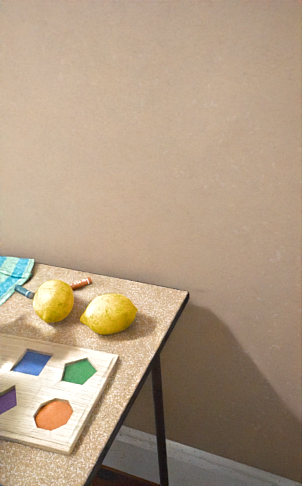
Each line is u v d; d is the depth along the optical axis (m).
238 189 0.868
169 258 1.009
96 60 0.846
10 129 0.992
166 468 1.202
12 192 1.079
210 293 1.015
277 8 0.704
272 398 1.103
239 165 0.844
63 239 1.095
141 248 1.023
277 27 0.716
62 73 0.883
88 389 0.777
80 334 0.907
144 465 1.407
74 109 0.912
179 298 0.982
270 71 0.749
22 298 1.014
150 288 1.016
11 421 0.736
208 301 1.029
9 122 0.984
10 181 1.065
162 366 1.190
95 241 1.062
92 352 0.848
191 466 1.323
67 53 0.860
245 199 0.873
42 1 0.830
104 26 0.810
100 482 1.443
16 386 0.793
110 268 1.087
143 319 0.933
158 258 1.020
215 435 1.246
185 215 0.939
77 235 1.073
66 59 0.866
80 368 0.826
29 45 0.880
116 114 0.884
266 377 1.078
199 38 0.763
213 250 0.956
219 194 0.888
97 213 1.019
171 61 0.797
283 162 0.813
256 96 0.775
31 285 1.052
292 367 1.035
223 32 0.746
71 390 0.778
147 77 0.826
